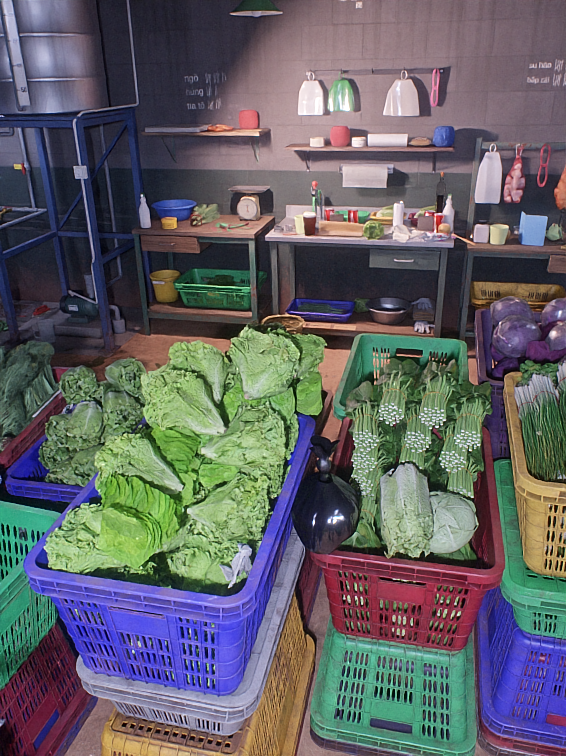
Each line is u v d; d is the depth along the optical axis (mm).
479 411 1815
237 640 1246
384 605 1632
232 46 4329
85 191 4062
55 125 3931
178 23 4344
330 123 4394
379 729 1804
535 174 4241
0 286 4504
